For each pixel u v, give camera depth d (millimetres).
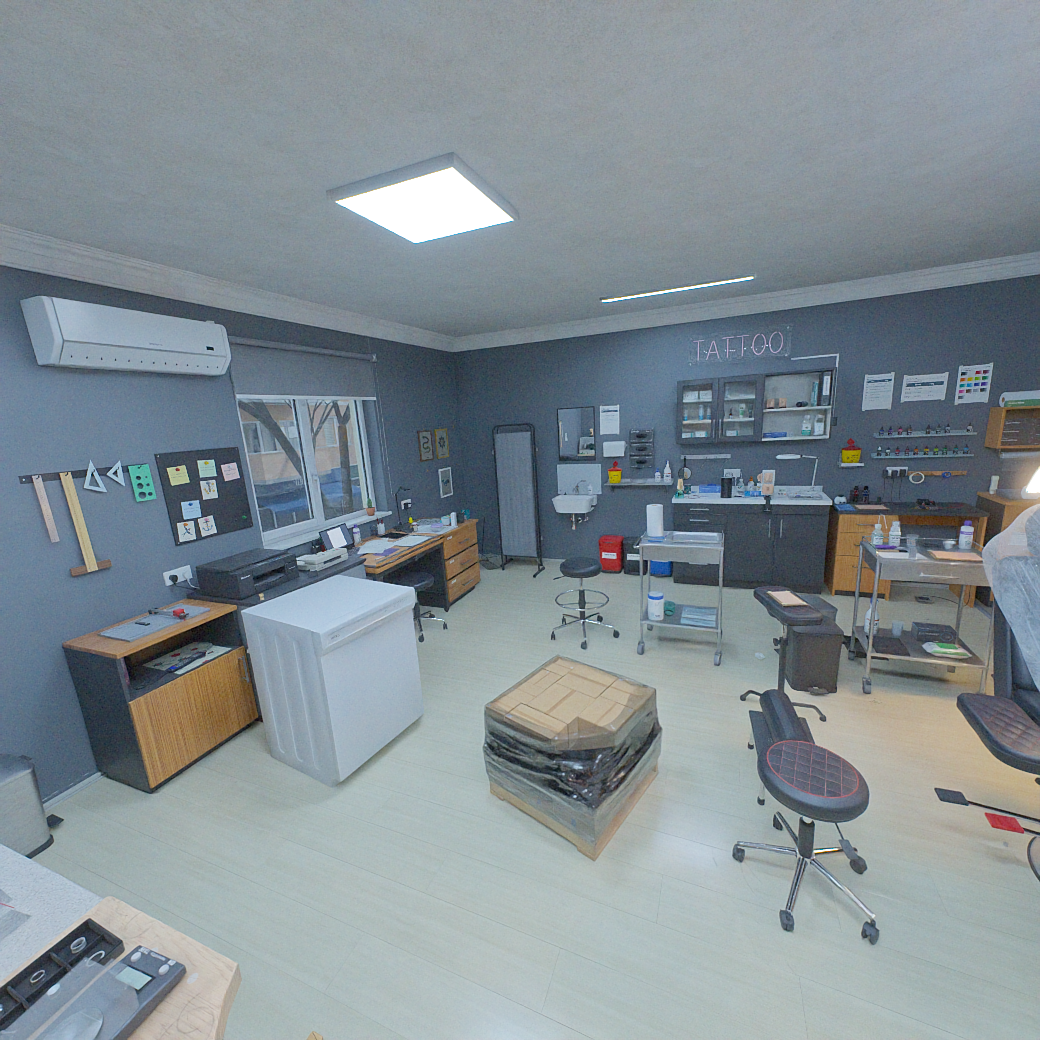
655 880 1859
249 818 2278
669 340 4821
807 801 1595
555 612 4375
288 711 2484
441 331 5155
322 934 1744
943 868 1857
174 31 1168
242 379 3271
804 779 1661
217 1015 745
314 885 1928
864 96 1581
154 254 2552
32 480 2333
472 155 1758
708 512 4574
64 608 2461
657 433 5067
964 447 4136
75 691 2515
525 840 2062
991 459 4088
